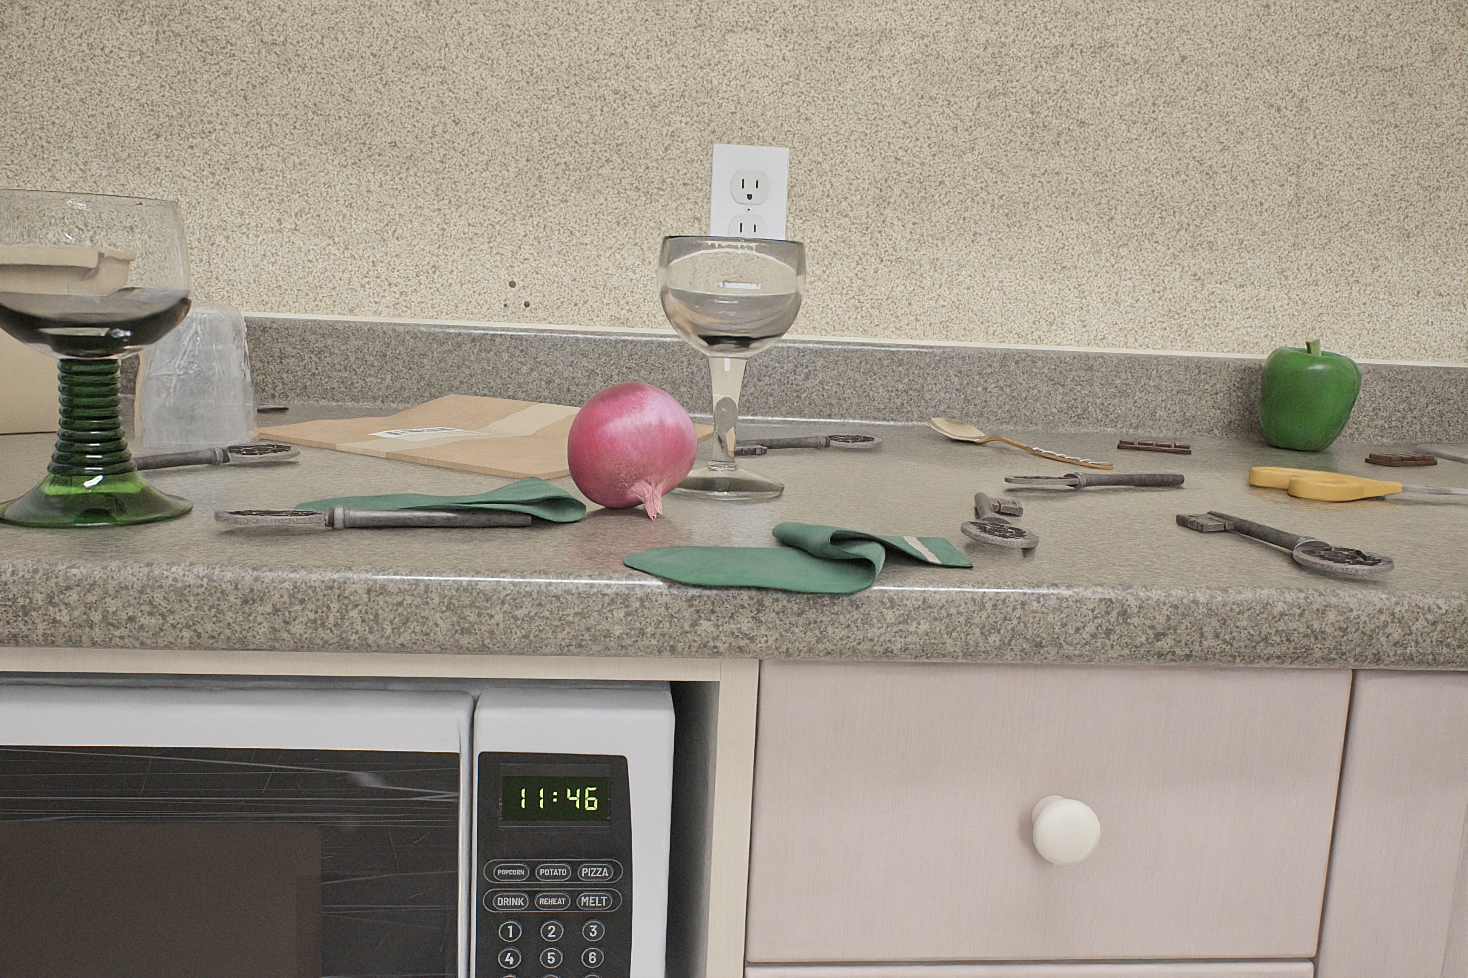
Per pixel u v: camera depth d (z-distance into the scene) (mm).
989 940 604
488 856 596
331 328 1100
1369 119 1177
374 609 519
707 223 1135
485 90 1099
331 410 1087
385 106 1093
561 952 606
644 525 639
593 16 1098
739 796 580
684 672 568
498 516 612
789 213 1141
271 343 1097
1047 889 603
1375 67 1170
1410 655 568
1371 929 623
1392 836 616
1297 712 600
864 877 593
